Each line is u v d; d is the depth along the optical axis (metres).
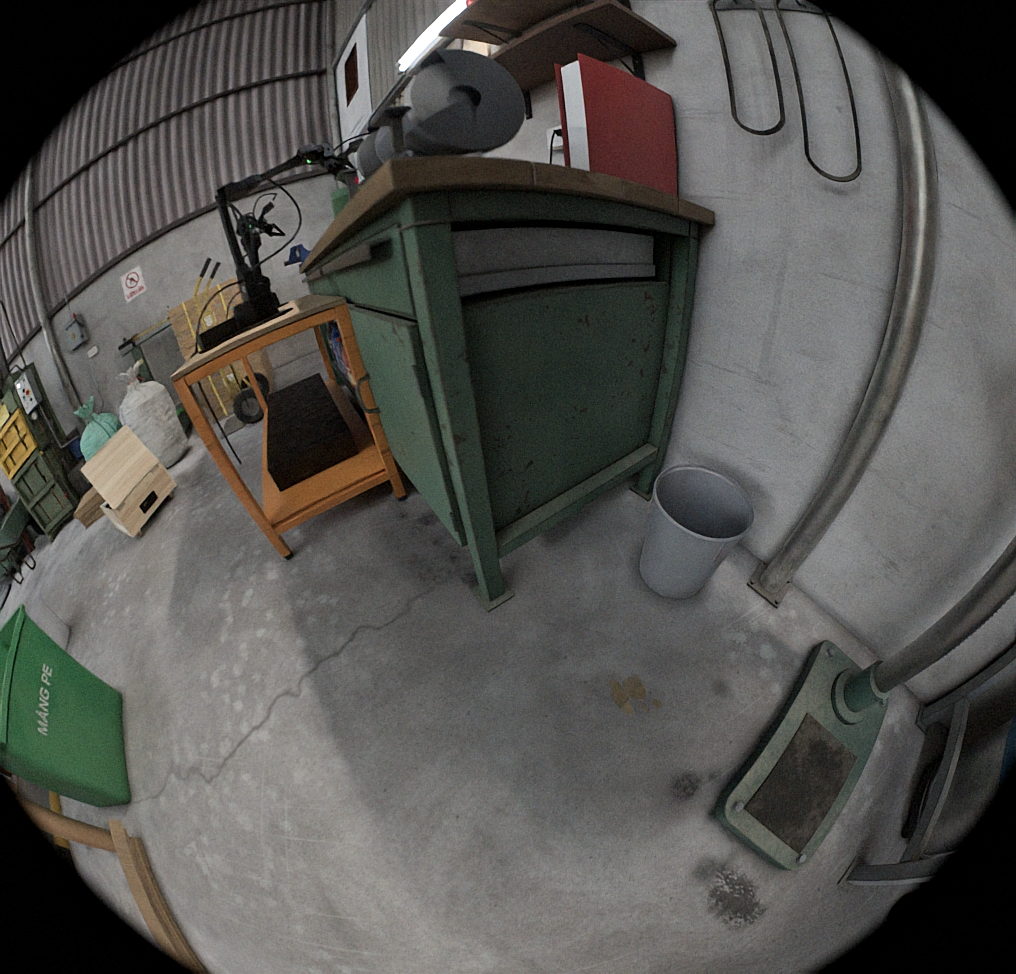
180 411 1.865
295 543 0.981
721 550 0.566
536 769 0.490
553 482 0.750
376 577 0.870
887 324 0.279
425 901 0.262
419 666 0.675
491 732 0.557
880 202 0.149
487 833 0.391
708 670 0.590
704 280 0.591
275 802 0.385
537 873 0.317
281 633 0.730
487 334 0.457
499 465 0.620
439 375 0.405
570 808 0.420
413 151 0.313
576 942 0.172
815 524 0.525
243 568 0.903
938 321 0.169
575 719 0.563
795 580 0.688
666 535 0.636
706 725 0.498
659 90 0.290
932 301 0.163
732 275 0.527
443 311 0.357
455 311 0.365
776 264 0.427
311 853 0.308
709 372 0.711
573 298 0.504
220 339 0.603
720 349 0.654
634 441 0.877
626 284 0.549
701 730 0.492
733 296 0.554
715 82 0.211
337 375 1.955
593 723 0.551
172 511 1.178
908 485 0.342
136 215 0.900
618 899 0.245
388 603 0.806
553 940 0.183
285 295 2.421
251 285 0.612
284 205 1.867
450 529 0.701
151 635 0.659
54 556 0.909
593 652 0.673
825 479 0.538
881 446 0.385
